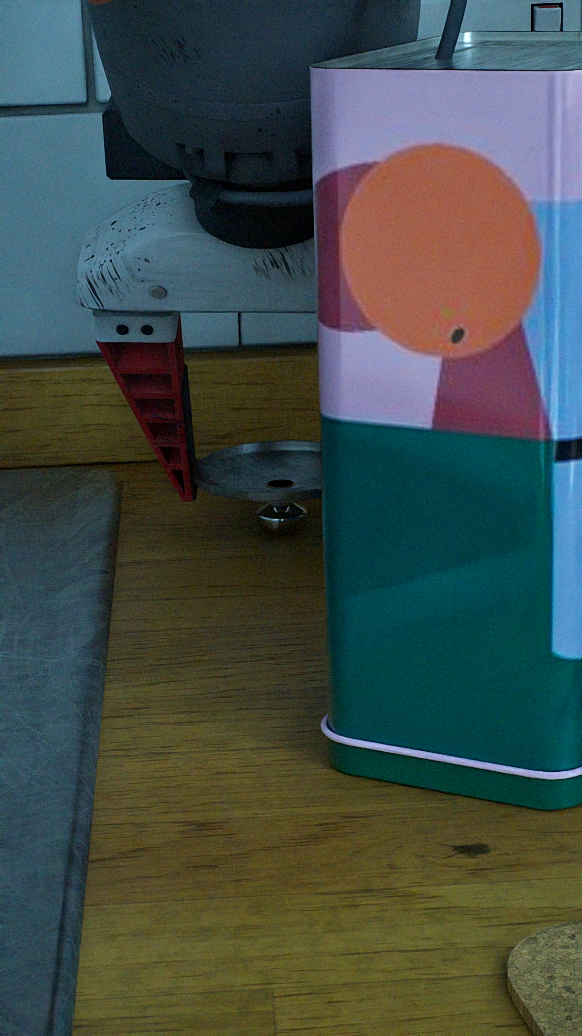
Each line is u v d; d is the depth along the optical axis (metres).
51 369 0.813
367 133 0.471
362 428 0.496
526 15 0.788
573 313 0.465
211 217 0.634
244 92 0.559
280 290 0.657
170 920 0.460
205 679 0.599
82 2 0.782
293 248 0.644
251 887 0.474
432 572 0.500
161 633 0.638
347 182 0.477
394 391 0.489
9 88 0.787
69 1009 0.421
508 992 0.425
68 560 0.702
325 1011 0.420
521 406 0.475
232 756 0.546
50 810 0.508
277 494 0.696
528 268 0.463
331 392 0.498
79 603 0.655
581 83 0.448
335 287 0.488
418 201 0.470
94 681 0.592
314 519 0.747
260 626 0.641
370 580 0.509
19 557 0.708
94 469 0.807
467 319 0.474
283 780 0.530
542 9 0.784
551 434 0.474
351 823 0.504
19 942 0.445
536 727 0.500
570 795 0.506
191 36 0.546
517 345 0.470
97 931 0.456
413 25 0.582
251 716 0.572
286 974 0.435
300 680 0.596
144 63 0.565
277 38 0.545
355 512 0.505
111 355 0.692
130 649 0.625
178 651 0.622
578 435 0.475
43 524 0.744
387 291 0.481
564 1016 0.408
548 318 0.465
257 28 0.541
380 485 0.499
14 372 0.813
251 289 0.657
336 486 0.505
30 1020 0.413
